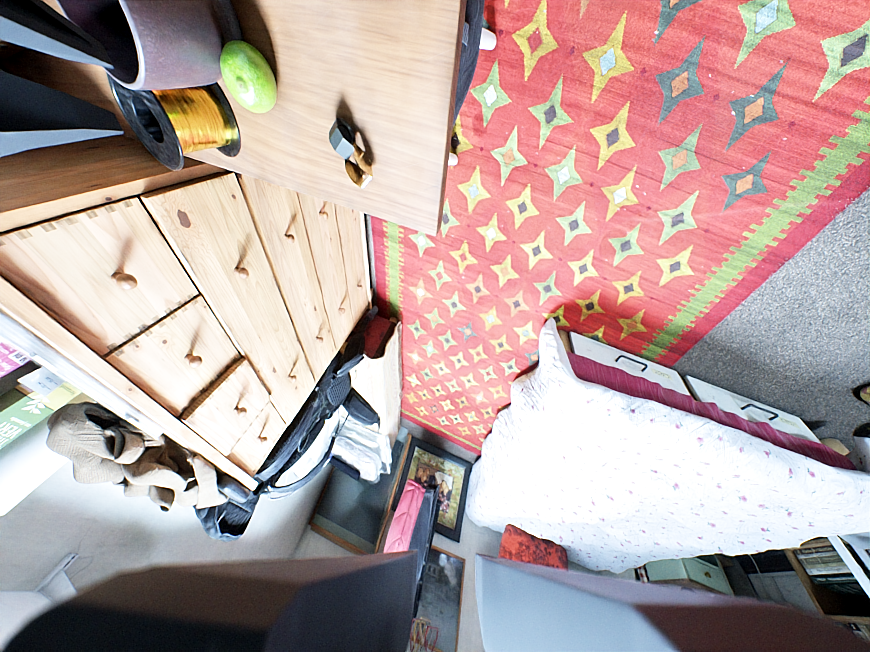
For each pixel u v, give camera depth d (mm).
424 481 2287
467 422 1964
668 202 754
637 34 582
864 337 780
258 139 307
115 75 188
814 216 657
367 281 1282
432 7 190
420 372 1762
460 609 1763
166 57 183
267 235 614
